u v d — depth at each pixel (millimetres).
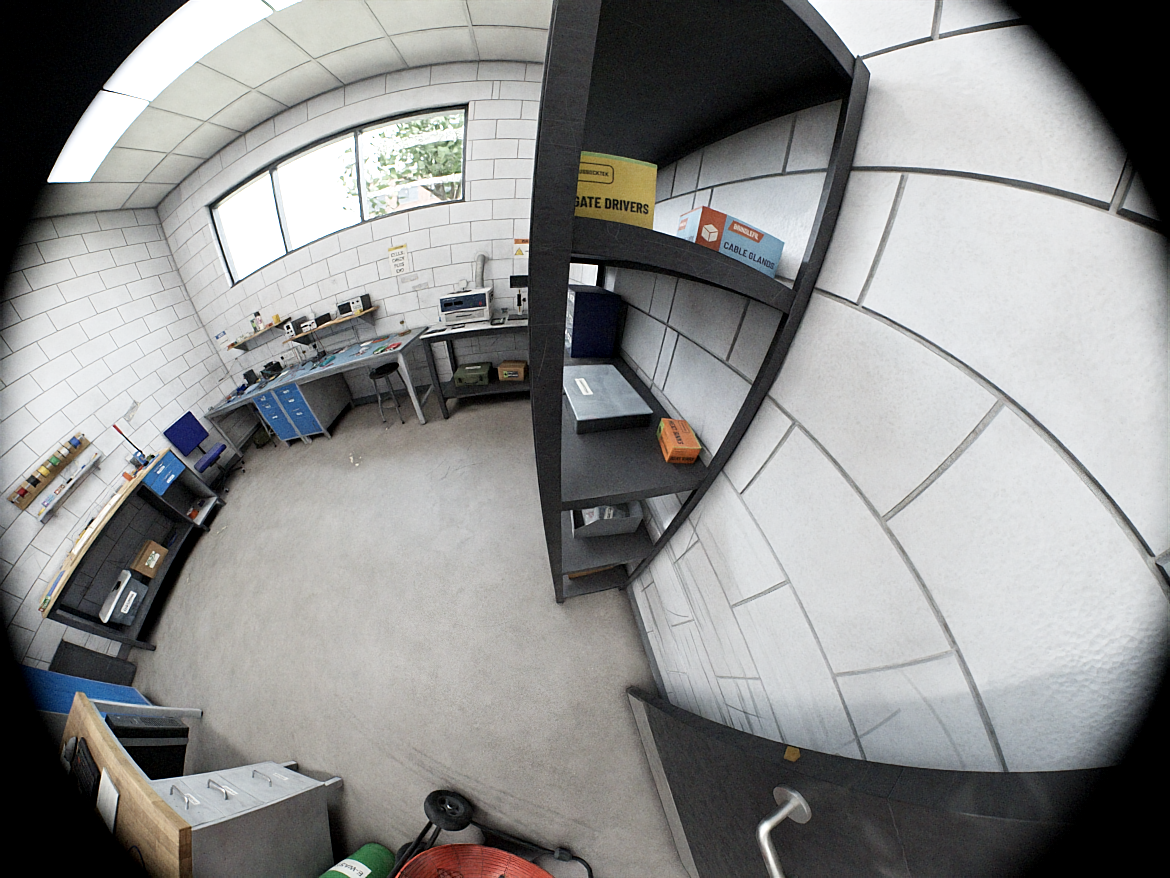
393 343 1519
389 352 1370
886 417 151
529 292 172
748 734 188
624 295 845
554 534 491
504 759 471
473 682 719
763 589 354
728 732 220
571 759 514
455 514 1375
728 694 382
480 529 1333
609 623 1036
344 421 1875
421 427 1931
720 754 191
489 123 661
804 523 282
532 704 696
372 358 1337
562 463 479
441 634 851
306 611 627
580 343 840
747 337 357
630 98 137
